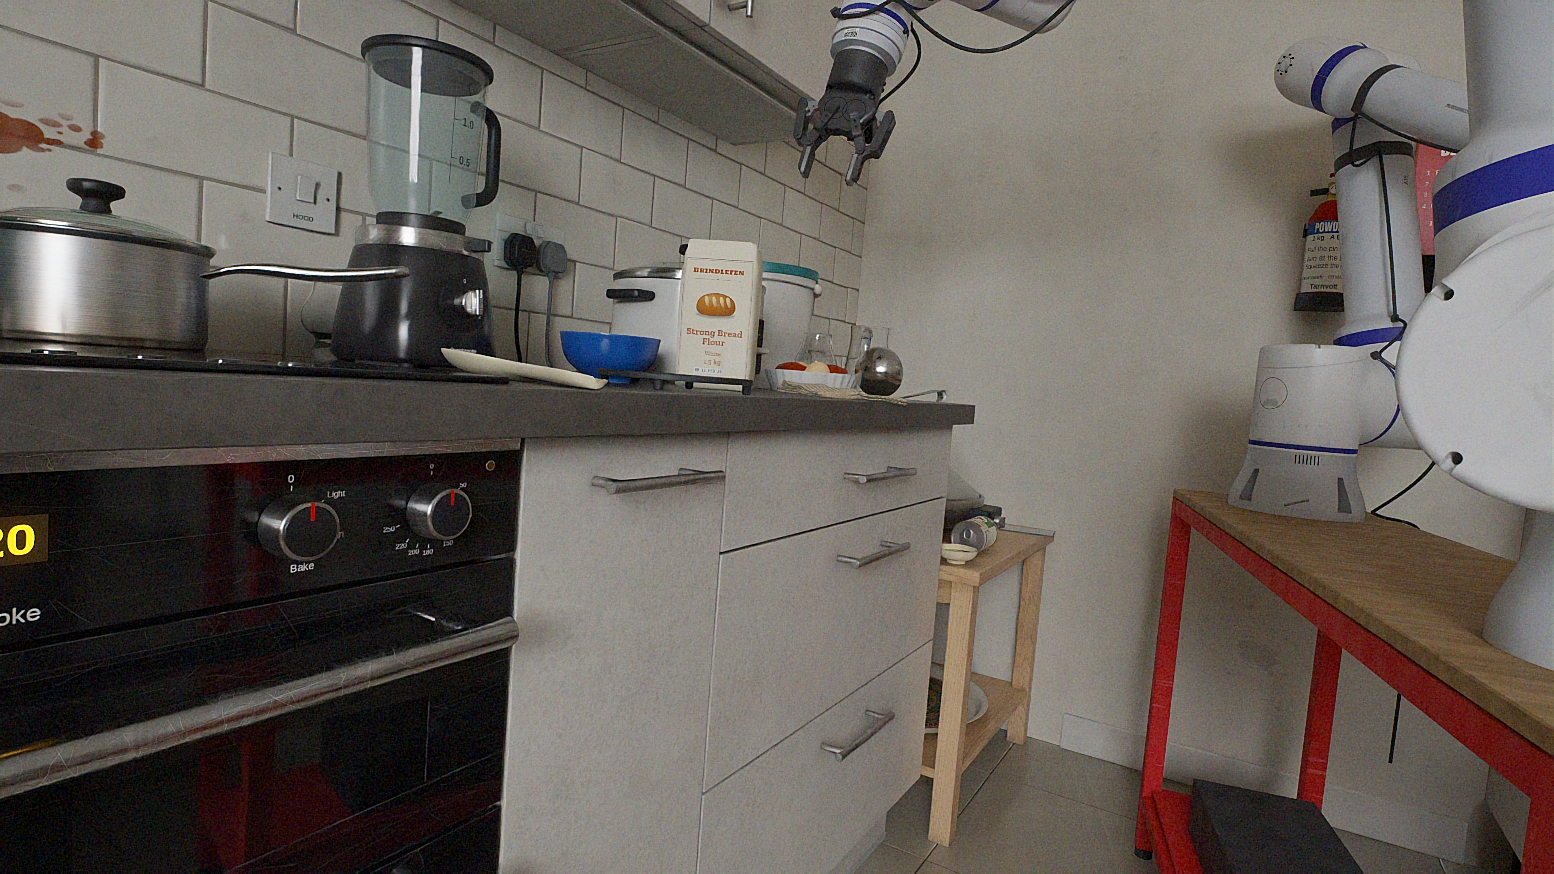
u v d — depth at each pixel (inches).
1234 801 56.04
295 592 21.55
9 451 14.17
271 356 29.43
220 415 16.98
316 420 18.71
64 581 16.29
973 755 69.56
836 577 47.19
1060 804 73.54
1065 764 81.75
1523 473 17.39
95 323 26.26
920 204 93.03
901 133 94.07
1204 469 78.46
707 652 36.43
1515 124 18.18
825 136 43.86
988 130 88.78
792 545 42.22
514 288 53.25
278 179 39.80
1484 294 18.07
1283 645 75.34
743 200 74.59
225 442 17.11
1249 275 76.20
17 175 31.90
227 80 37.79
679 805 35.77
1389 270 55.85
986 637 89.96
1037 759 82.41
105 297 26.36
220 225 38.17
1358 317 56.96
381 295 36.18
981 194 89.32
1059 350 85.31
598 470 29.19
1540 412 17.18
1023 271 87.10
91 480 16.50
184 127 36.53
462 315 37.72
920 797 72.87
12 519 15.49
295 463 19.96
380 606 22.33
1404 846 70.48
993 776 77.93
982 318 89.52
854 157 42.43
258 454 19.19
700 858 37.69
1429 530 69.62
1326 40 56.00
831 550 46.25
